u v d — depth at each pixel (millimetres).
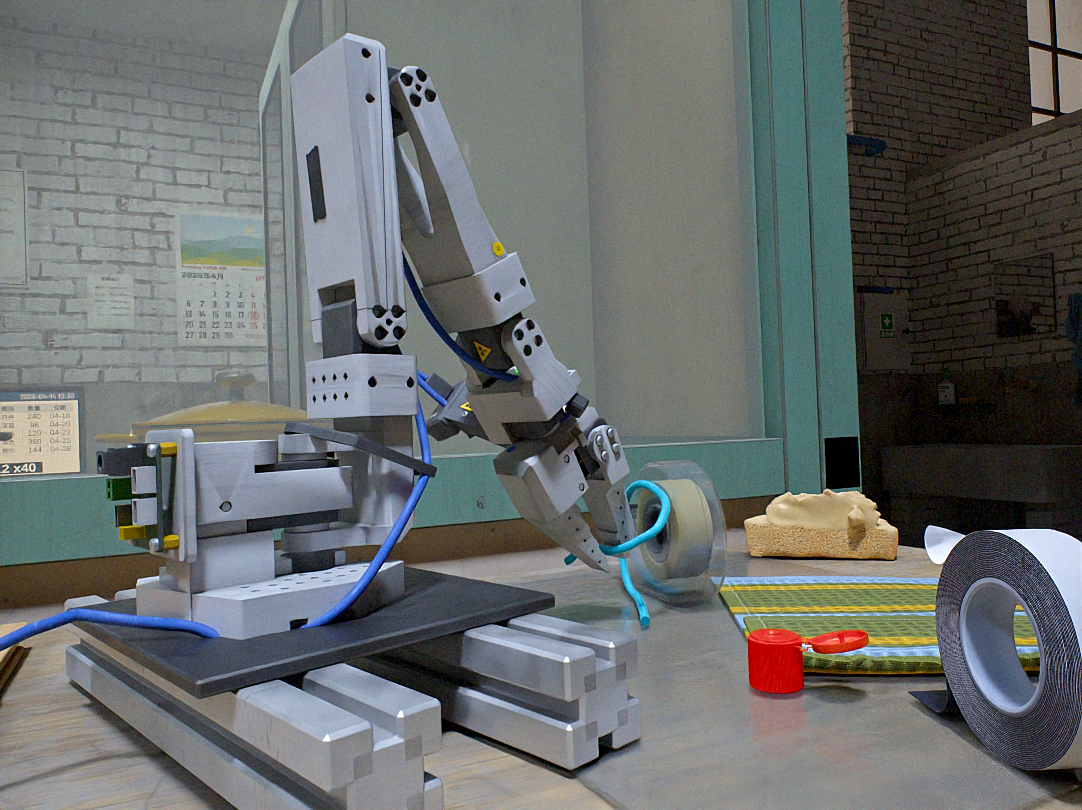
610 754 306
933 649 374
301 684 280
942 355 4545
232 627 305
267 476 338
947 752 297
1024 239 4102
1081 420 3868
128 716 344
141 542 322
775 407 858
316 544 358
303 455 358
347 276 373
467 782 286
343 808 227
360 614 332
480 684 331
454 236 407
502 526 727
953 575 311
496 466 466
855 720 331
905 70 4770
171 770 306
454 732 333
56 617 296
